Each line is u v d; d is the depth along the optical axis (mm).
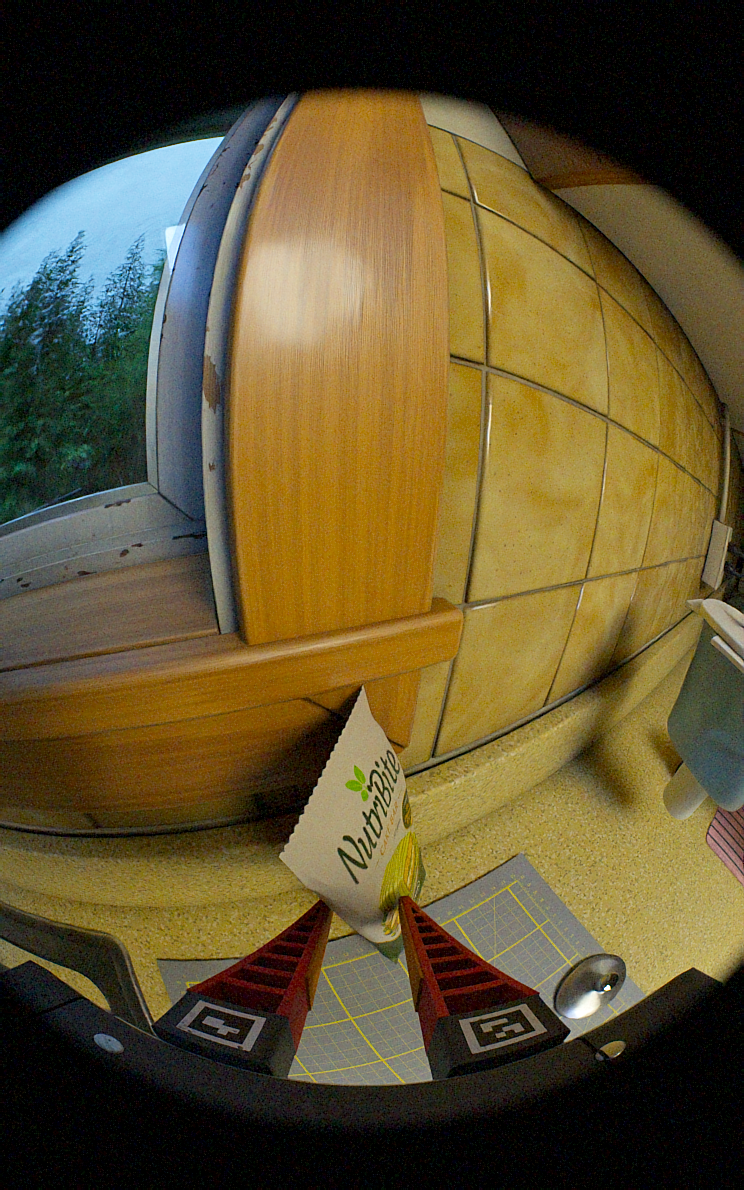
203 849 151
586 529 186
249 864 165
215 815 167
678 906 107
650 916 118
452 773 210
